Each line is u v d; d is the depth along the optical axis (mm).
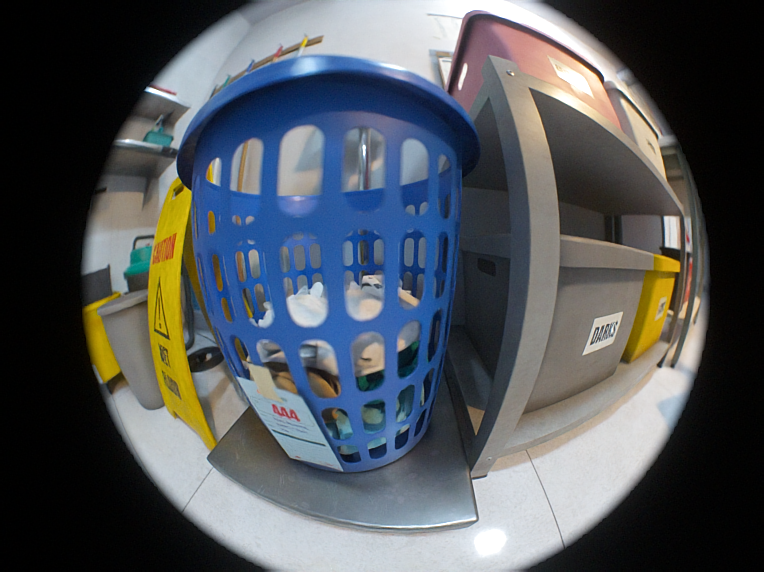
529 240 139
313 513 102
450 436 243
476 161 212
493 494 163
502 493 159
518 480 174
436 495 141
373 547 86
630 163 122
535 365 158
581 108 97
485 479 201
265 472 143
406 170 601
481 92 156
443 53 441
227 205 90
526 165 125
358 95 88
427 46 453
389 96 97
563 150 213
